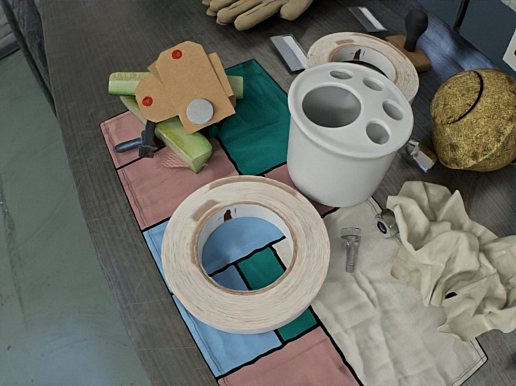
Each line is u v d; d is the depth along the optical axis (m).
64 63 0.481
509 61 0.344
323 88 0.341
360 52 0.445
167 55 0.363
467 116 0.300
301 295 0.279
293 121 0.304
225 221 0.340
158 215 0.346
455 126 0.312
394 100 0.301
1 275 1.177
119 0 0.569
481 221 0.333
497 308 0.253
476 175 0.363
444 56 0.472
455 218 0.328
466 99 0.301
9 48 1.923
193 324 0.291
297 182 0.347
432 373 0.257
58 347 1.046
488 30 0.352
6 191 1.384
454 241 0.271
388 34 0.495
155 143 0.379
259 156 0.380
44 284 1.168
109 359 1.036
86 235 1.276
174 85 0.363
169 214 0.347
